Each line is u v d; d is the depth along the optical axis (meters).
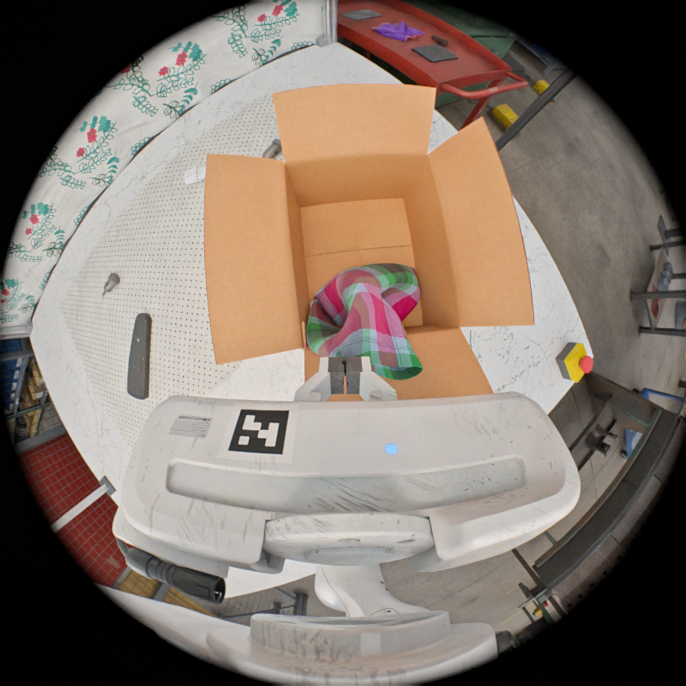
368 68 0.427
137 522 0.056
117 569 0.604
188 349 0.465
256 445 0.092
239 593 0.525
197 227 0.447
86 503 0.361
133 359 0.440
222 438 0.094
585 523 0.719
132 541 0.057
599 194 1.353
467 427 0.099
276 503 0.075
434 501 0.075
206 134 0.428
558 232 1.365
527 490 0.070
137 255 0.444
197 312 0.461
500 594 1.651
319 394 0.129
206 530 0.061
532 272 0.481
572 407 1.468
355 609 0.205
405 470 0.085
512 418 0.101
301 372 0.478
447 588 1.573
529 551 1.592
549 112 1.277
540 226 1.357
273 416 0.105
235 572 0.515
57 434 0.776
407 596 1.559
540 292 0.486
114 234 0.435
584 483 1.555
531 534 0.057
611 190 1.354
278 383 0.478
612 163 1.331
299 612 1.283
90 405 0.464
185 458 0.084
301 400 0.125
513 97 1.263
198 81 0.345
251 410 0.108
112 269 0.442
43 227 0.304
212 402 0.111
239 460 0.086
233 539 0.060
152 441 0.087
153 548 0.058
